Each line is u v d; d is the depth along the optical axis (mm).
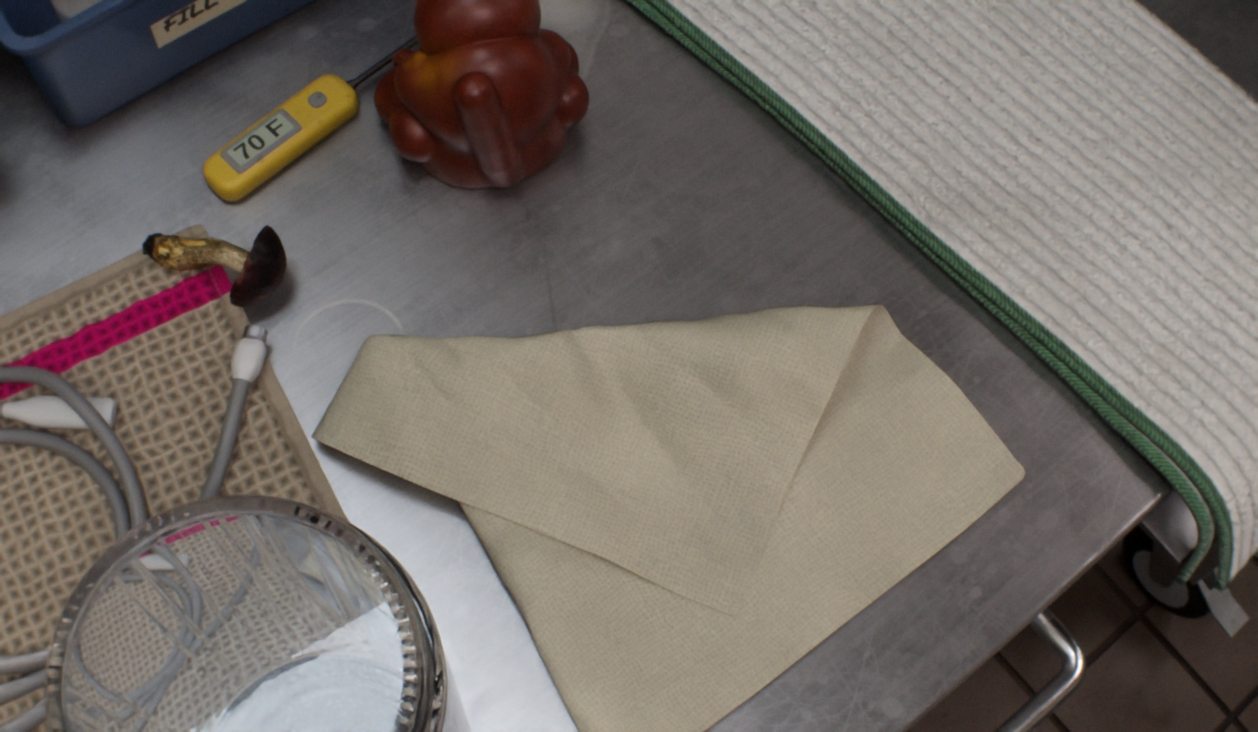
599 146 633
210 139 629
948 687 530
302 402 574
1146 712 1428
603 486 553
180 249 580
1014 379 588
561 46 591
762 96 637
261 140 612
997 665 1449
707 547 547
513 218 615
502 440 549
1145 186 623
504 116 571
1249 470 563
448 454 545
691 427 558
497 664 529
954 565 551
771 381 556
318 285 597
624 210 618
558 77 587
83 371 573
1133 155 631
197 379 573
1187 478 562
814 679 530
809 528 555
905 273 609
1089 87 647
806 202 623
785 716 523
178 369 575
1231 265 606
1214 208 619
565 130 620
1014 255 602
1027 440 576
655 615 535
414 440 545
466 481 543
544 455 551
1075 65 651
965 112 637
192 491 552
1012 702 1431
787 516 556
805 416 558
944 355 592
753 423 556
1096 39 660
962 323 599
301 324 589
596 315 595
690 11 655
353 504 555
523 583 526
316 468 558
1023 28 661
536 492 546
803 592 542
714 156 632
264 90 642
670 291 601
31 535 541
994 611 543
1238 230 615
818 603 540
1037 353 591
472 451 547
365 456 545
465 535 551
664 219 617
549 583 528
